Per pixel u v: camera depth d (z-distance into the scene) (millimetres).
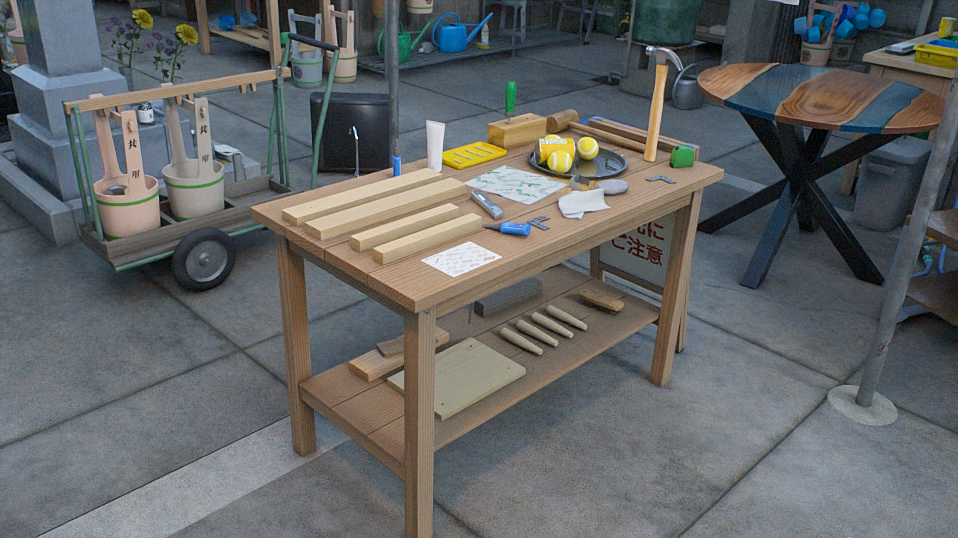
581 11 7449
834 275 3479
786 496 2236
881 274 3450
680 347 2858
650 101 5912
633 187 2203
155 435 2357
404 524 2085
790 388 2704
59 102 3452
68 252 3378
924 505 2224
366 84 6013
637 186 2211
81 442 2315
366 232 1806
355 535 2045
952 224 2892
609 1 7983
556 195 2127
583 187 2186
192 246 3009
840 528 2133
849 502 2223
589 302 2625
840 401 2636
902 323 3129
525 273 1906
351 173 4340
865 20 6279
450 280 1678
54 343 2764
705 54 7486
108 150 3008
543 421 2493
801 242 3775
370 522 2087
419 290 1634
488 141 2457
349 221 1865
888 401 2648
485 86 6101
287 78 6079
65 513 2068
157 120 3787
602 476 2280
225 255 3136
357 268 1712
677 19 5682
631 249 2806
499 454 2346
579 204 2056
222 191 3197
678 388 2679
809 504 2211
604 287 2741
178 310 2995
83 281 3161
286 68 3286
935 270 3565
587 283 2762
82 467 2223
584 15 8090
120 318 2927
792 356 2884
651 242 2722
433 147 2210
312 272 3307
